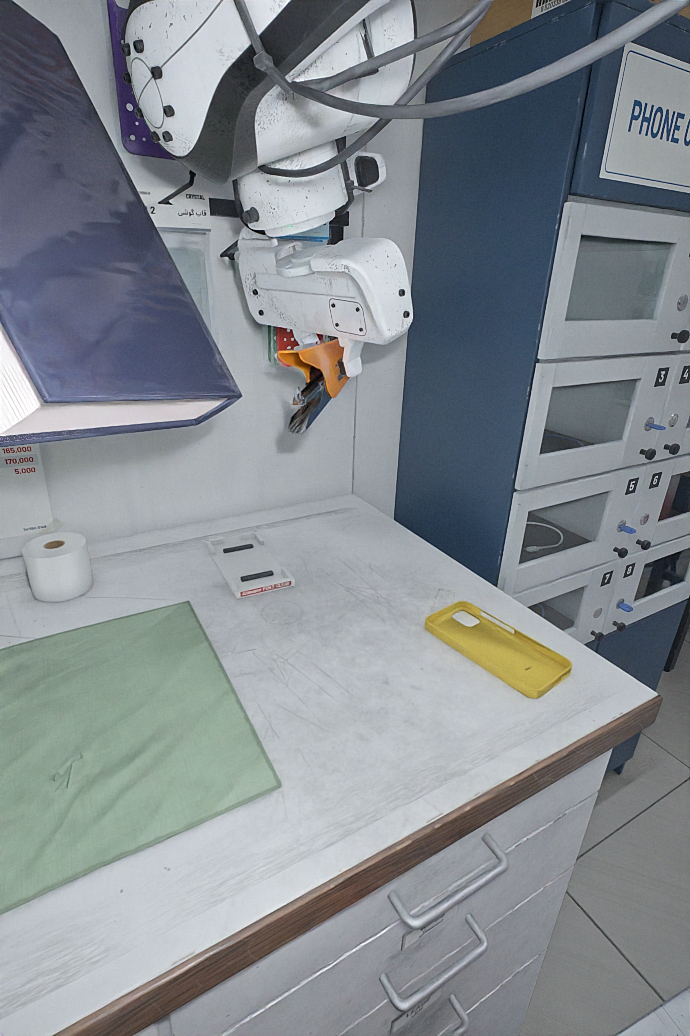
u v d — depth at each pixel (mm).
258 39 233
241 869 375
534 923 690
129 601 674
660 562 1287
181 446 840
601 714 520
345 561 784
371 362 953
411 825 409
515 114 684
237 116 275
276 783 435
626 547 1020
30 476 740
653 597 1160
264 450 914
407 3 312
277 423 907
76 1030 293
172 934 337
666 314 813
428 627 630
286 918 353
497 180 727
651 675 1316
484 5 205
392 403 1010
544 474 812
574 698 539
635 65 615
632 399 864
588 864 1274
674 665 1913
